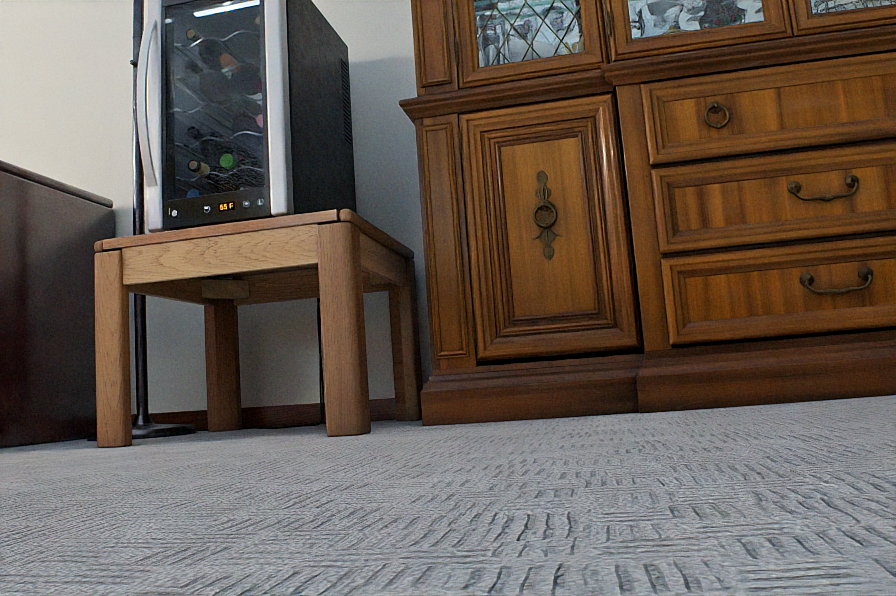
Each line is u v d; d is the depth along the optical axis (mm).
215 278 2148
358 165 2220
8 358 1851
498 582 320
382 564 368
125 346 1620
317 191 1828
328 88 1981
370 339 2152
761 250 1511
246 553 414
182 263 1605
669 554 345
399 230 2170
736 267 1526
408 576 341
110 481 859
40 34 2537
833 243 1482
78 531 518
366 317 2162
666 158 1572
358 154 2224
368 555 391
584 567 334
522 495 559
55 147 2467
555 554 363
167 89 1747
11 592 348
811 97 1536
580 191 1650
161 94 1738
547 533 415
